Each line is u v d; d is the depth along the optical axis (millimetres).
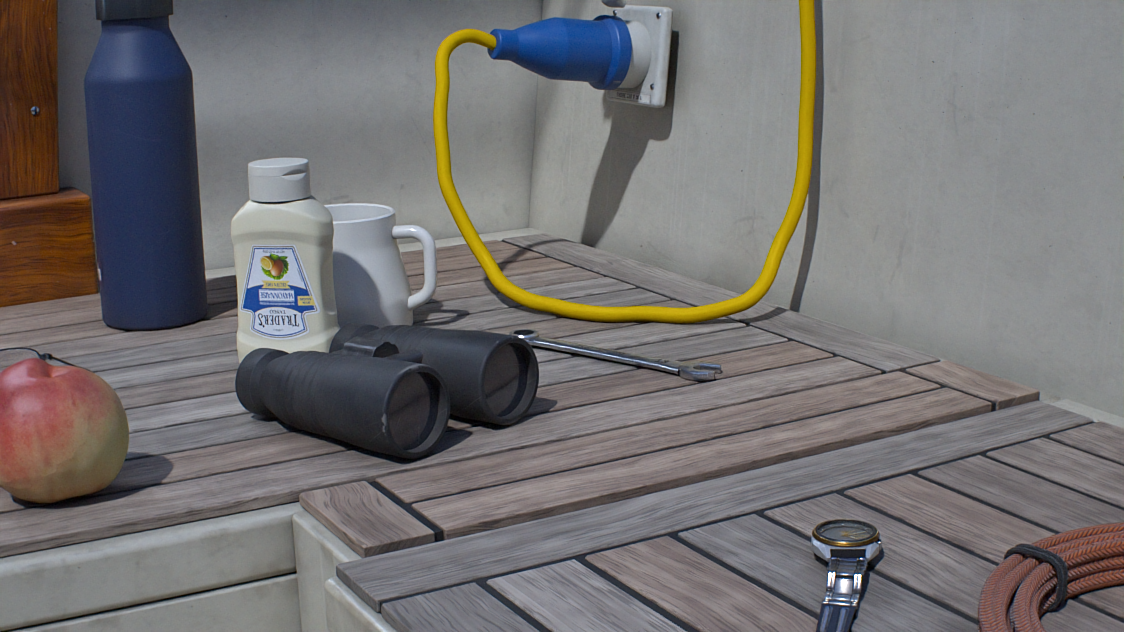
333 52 1483
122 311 1200
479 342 940
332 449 916
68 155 1376
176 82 1175
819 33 1204
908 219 1126
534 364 961
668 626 673
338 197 1516
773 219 1266
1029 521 777
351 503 829
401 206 1551
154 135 1169
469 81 1560
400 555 758
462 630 673
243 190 1466
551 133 1575
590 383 1037
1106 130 958
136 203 1177
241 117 1451
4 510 823
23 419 796
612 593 709
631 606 694
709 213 1344
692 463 878
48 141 1326
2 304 1306
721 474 871
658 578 723
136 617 805
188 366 1101
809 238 1227
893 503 807
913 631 657
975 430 918
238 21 1430
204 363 1108
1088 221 975
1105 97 957
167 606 813
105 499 838
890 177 1141
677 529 785
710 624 673
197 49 1416
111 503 831
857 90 1168
